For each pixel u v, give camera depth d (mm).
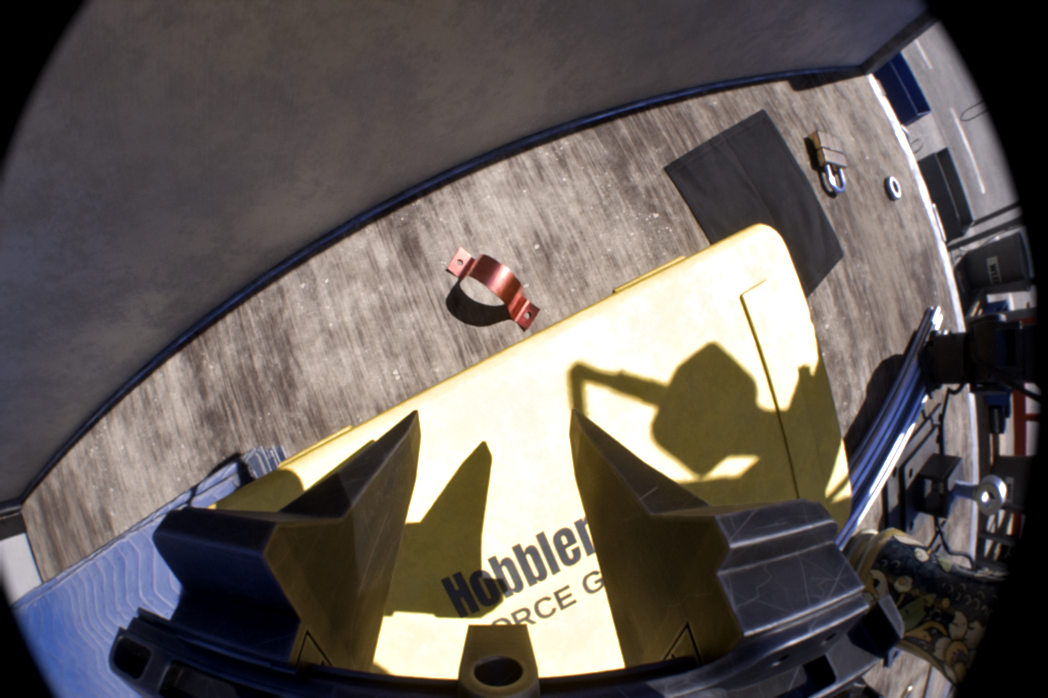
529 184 296
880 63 295
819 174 314
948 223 927
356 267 288
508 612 168
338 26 124
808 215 310
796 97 316
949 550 308
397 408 170
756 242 180
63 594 211
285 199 216
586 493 108
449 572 167
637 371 174
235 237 216
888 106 331
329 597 63
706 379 176
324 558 62
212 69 105
